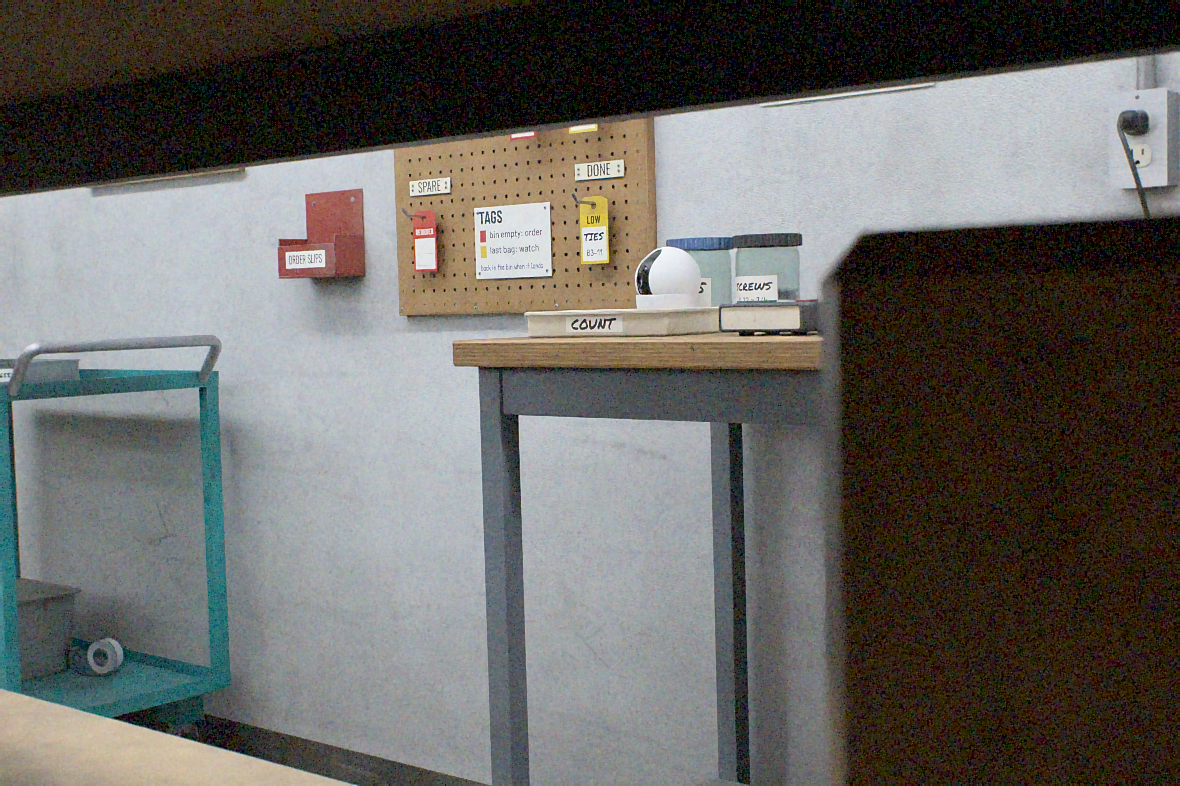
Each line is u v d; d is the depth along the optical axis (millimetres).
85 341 2724
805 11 378
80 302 3434
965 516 113
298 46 474
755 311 1694
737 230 2291
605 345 1724
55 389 2752
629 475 2453
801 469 2245
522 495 2606
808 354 1555
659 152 2375
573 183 2461
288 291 2968
